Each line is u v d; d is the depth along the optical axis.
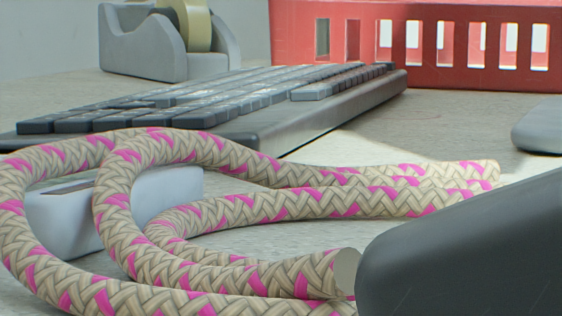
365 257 0.185
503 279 0.174
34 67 2.033
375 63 0.996
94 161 0.466
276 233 0.475
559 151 0.683
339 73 0.919
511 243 0.173
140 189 0.455
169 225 0.428
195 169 0.491
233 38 1.075
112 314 0.342
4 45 2.036
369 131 0.780
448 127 0.809
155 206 0.466
